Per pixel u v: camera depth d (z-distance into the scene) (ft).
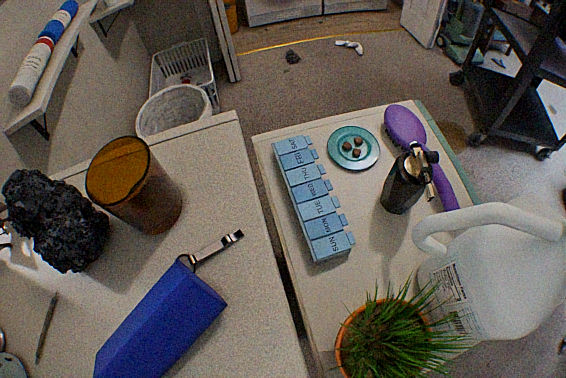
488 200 4.067
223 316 0.925
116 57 3.603
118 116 3.453
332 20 6.605
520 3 4.220
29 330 0.892
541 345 2.739
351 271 1.274
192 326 0.785
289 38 6.302
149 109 3.926
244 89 5.580
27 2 1.413
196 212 1.113
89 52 2.737
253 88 5.569
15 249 1.097
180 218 1.107
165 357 0.743
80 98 2.482
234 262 1.012
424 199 1.397
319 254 1.238
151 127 4.090
